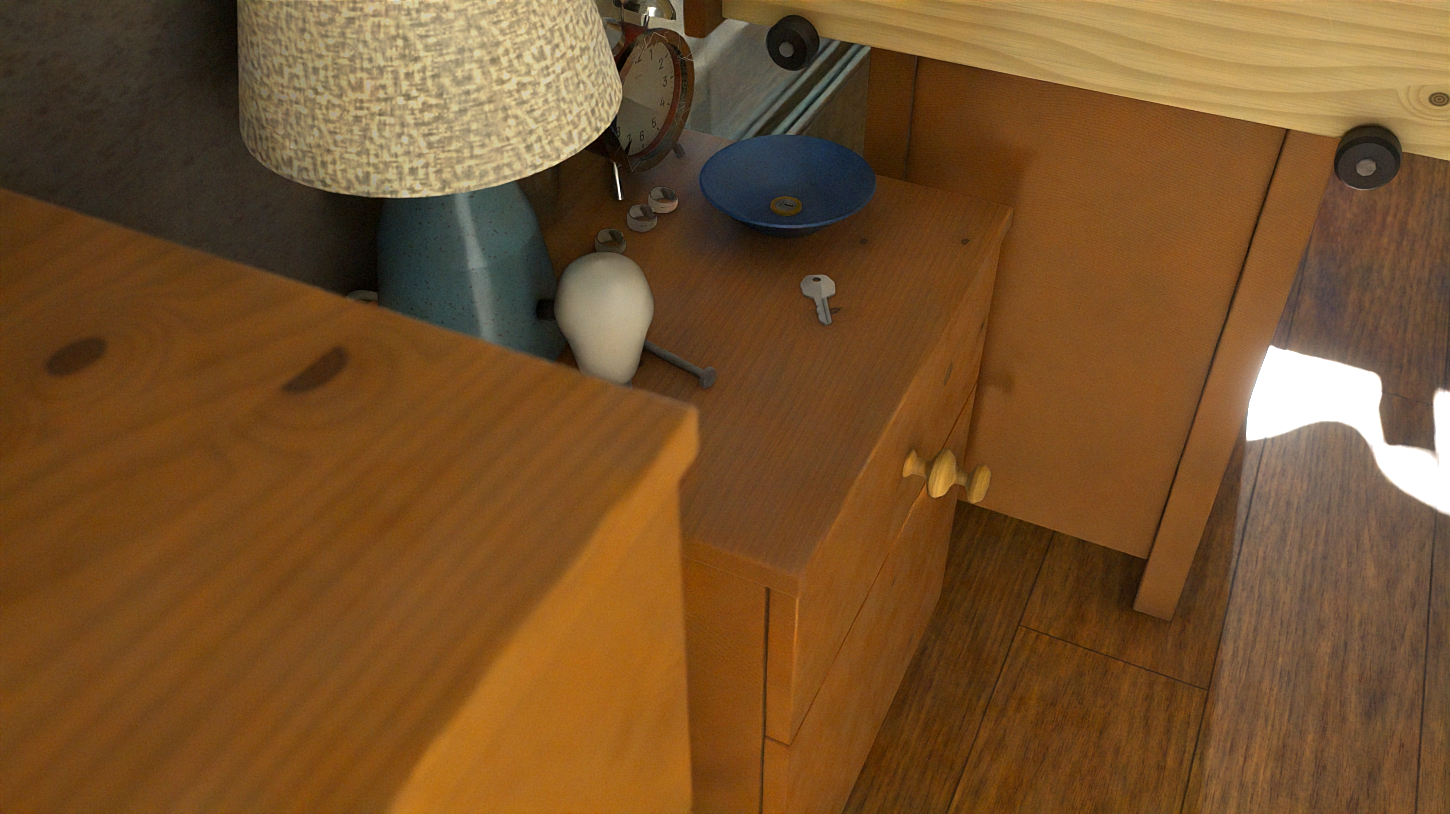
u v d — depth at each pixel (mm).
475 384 341
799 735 786
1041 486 1261
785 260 876
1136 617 1291
